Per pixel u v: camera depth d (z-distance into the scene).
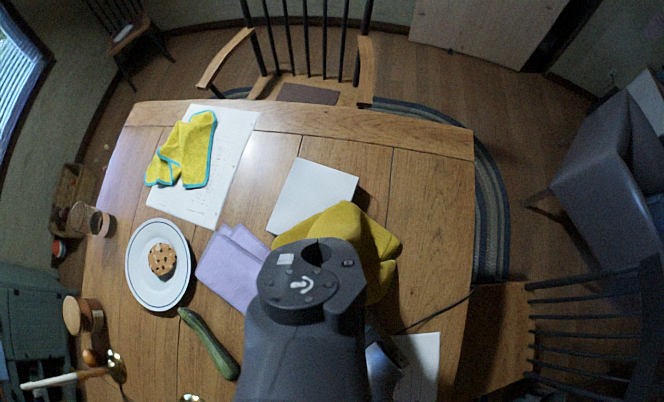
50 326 0.744
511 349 0.675
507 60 1.498
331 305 0.114
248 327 0.116
